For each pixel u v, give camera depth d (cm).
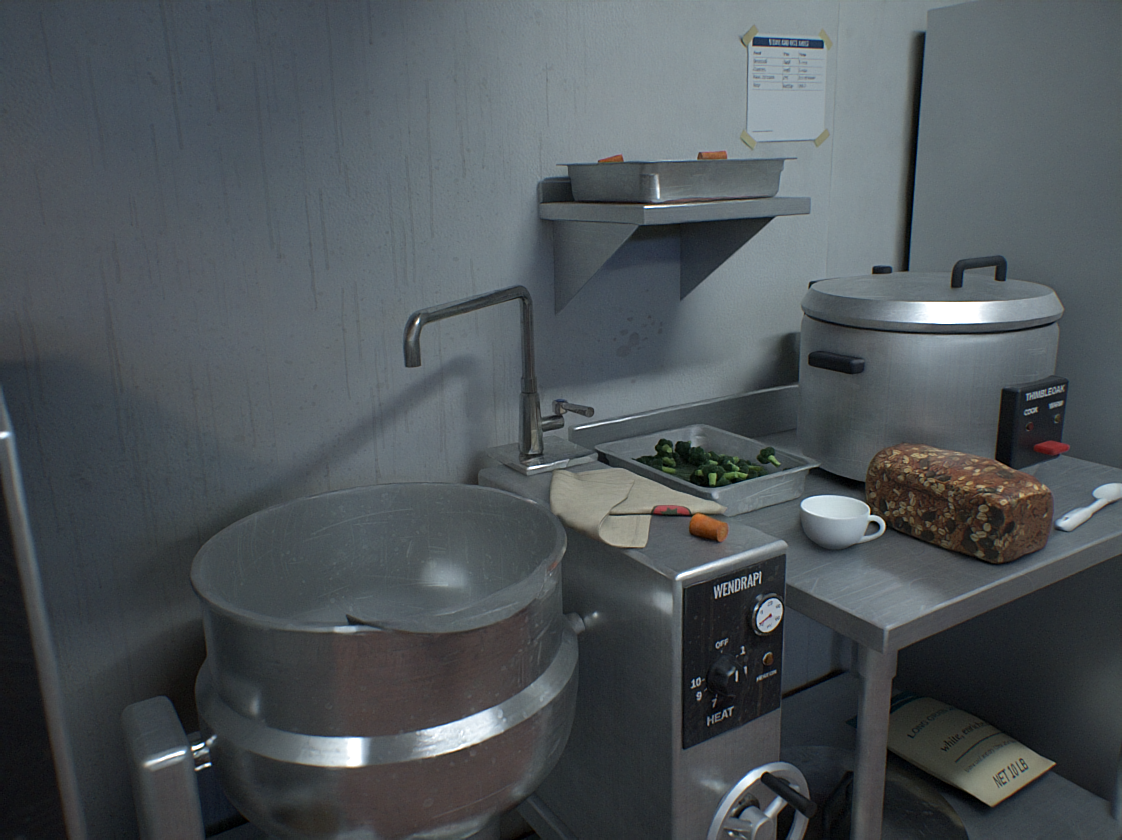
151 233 129.7
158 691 143.3
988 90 187.7
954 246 199.5
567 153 162.7
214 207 133.4
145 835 102.8
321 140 139.6
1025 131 182.6
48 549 130.8
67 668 135.4
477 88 151.2
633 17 164.3
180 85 127.9
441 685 97.1
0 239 120.3
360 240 145.9
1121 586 180.8
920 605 119.9
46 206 122.3
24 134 119.4
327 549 132.9
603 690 130.2
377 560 136.5
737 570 116.3
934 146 199.8
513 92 154.8
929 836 167.3
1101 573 183.7
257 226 137.0
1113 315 174.0
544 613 106.7
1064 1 172.7
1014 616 201.4
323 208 141.8
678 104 173.2
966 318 146.4
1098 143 171.5
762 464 168.2
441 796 98.2
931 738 187.7
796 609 127.2
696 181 144.7
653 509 129.9
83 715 138.0
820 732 203.7
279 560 127.7
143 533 137.3
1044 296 151.9
